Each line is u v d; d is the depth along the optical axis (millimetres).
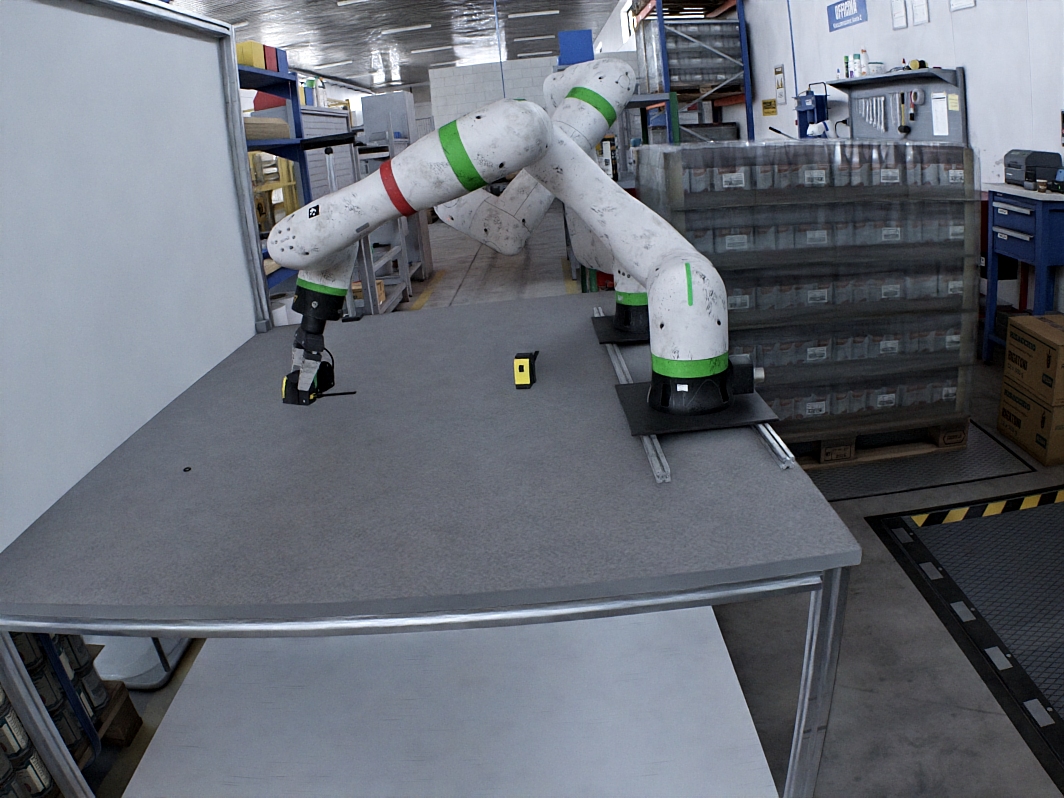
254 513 1122
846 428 2710
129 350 1550
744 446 1189
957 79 4074
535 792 1188
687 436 1251
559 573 898
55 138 1245
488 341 1957
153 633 911
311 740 1339
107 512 1159
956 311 2558
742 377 1287
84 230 1369
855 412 2719
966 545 2099
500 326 2099
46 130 1211
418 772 1251
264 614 886
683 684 1416
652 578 873
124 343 1529
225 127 2153
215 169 2077
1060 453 2458
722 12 9131
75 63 1295
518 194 1562
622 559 914
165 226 1751
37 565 989
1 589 921
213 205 2060
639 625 1618
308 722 1390
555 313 2185
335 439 1394
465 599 879
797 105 6514
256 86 3312
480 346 1918
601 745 1283
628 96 1626
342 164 4611
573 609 904
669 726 1309
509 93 14733
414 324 2232
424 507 1098
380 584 908
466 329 2105
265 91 3389
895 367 2665
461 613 897
